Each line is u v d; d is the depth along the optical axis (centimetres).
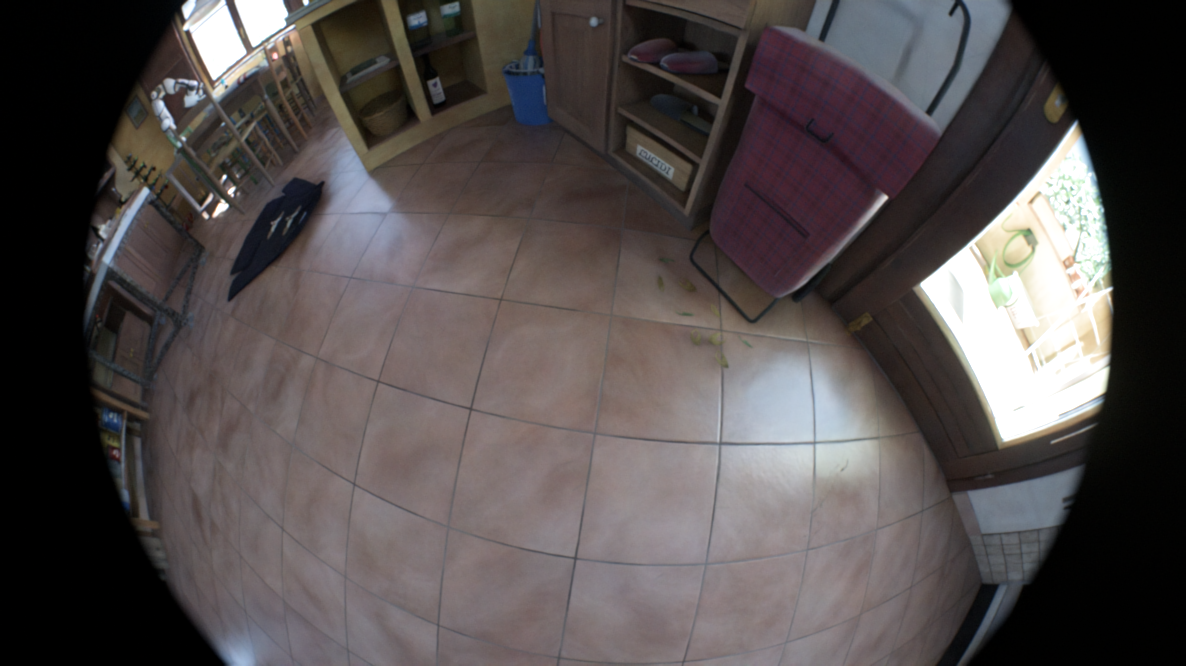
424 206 97.3
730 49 59.0
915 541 42.1
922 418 58.6
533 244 89.2
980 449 35.5
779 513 55.1
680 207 83.3
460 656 34.9
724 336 77.2
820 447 62.4
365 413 63.3
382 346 72.3
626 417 67.2
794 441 63.7
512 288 82.0
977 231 29.2
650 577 49.4
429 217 94.6
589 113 87.9
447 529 52.4
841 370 72.5
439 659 33.1
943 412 50.3
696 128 73.2
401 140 110.8
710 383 71.2
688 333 77.3
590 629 42.5
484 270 84.5
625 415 67.5
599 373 72.0
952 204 33.2
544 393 69.3
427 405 66.1
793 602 42.1
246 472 45.9
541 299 80.7
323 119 156.9
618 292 82.3
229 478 42.1
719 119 54.5
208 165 74.9
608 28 56.4
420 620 38.8
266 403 59.1
